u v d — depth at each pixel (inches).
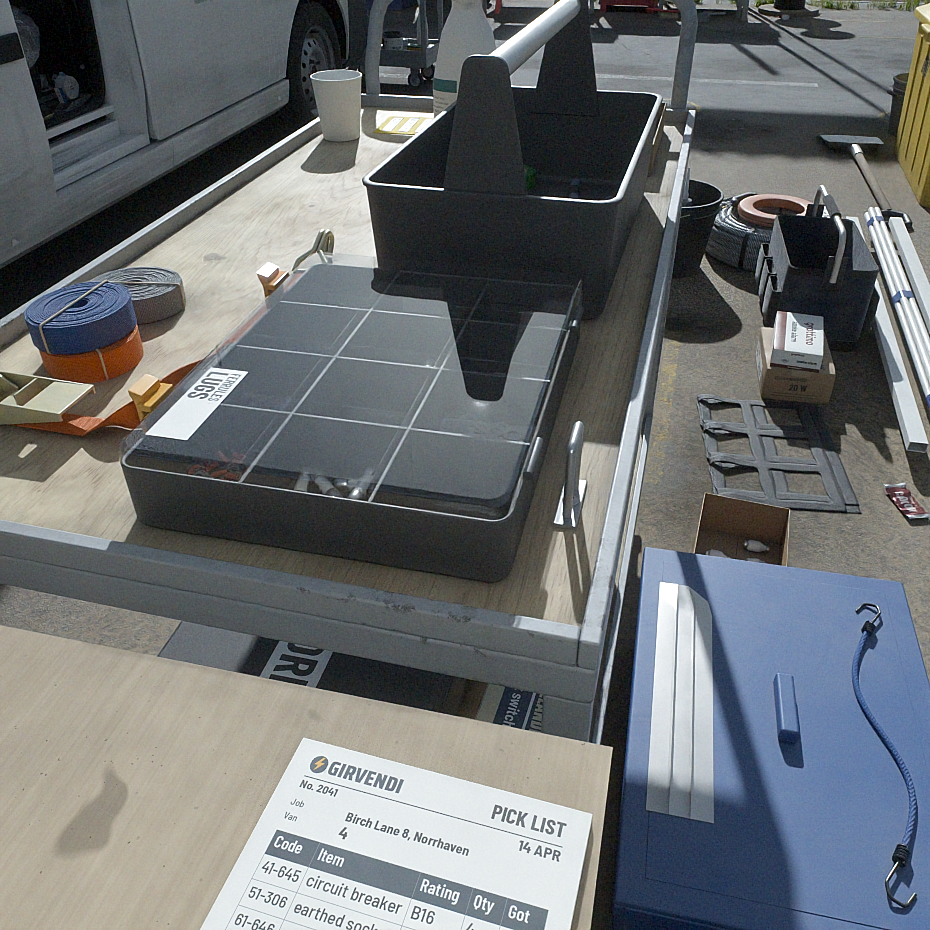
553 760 16.65
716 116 178.31
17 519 22.93
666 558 54.20
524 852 14.89
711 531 69.97
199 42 120.82
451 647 19.43
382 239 32.23
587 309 31.66
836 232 102.94
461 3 44.92
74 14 107.59
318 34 161.24
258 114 140.60
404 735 17.17
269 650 41.26
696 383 89.62
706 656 47.49
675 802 40.25
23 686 18.31
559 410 27.04
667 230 37.70
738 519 68.56
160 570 20.60
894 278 101.65
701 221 106.34
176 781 16.38
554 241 30.32
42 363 29.99
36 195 90.95
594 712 45.17
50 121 102.50
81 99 109.52
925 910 36.07
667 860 38.00
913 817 39.23
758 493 74.01
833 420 83.52
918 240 121.13
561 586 20.58
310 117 159.40
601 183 44.47
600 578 19.78
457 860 14.78
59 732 17.33
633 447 24.09
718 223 114.17
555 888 14.36
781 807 40.02
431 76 209.56
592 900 14.43
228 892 14.38
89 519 22.89
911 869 37.52
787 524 65.70
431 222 31.20
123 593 21.54
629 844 38.67
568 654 18.54
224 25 126.43
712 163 151.86
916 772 41.44
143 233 38.25
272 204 43.28
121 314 28.92
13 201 87.88
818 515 71.71
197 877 14.84
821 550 68.14
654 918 36.75
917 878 37.19
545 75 42.38
